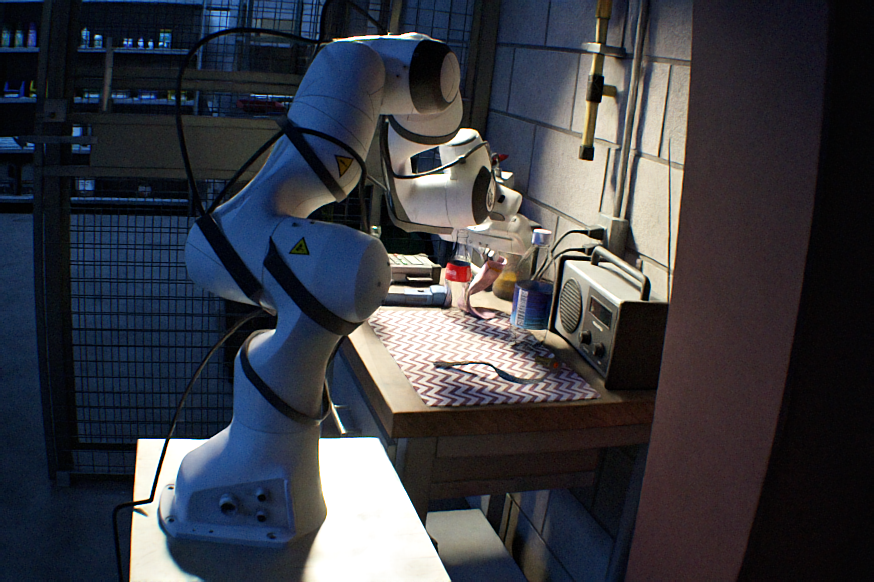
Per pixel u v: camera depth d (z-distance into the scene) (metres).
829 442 0.927
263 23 5.254
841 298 0.857
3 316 3.590
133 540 0.910
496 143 2.399
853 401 0.919
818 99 0.648
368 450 1.224
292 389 0.932
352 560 0.944
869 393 0.927
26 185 5.608
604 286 1.413
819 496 0.955
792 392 0.874
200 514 0.950
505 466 1.415
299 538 0.975
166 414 2.905
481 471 1.403
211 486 0.941
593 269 1.523
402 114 1.212
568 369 1.419
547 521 2.023
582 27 1.886
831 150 0.790
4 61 5.540
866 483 0.986
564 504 1.941
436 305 1.694
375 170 2.342
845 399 0.913
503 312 1.698
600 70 1.714
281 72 6.269
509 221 1.519
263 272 0.890
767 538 0.944
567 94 1.969
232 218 0.912
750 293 0.770
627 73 1.697
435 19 2.963
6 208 5.704
